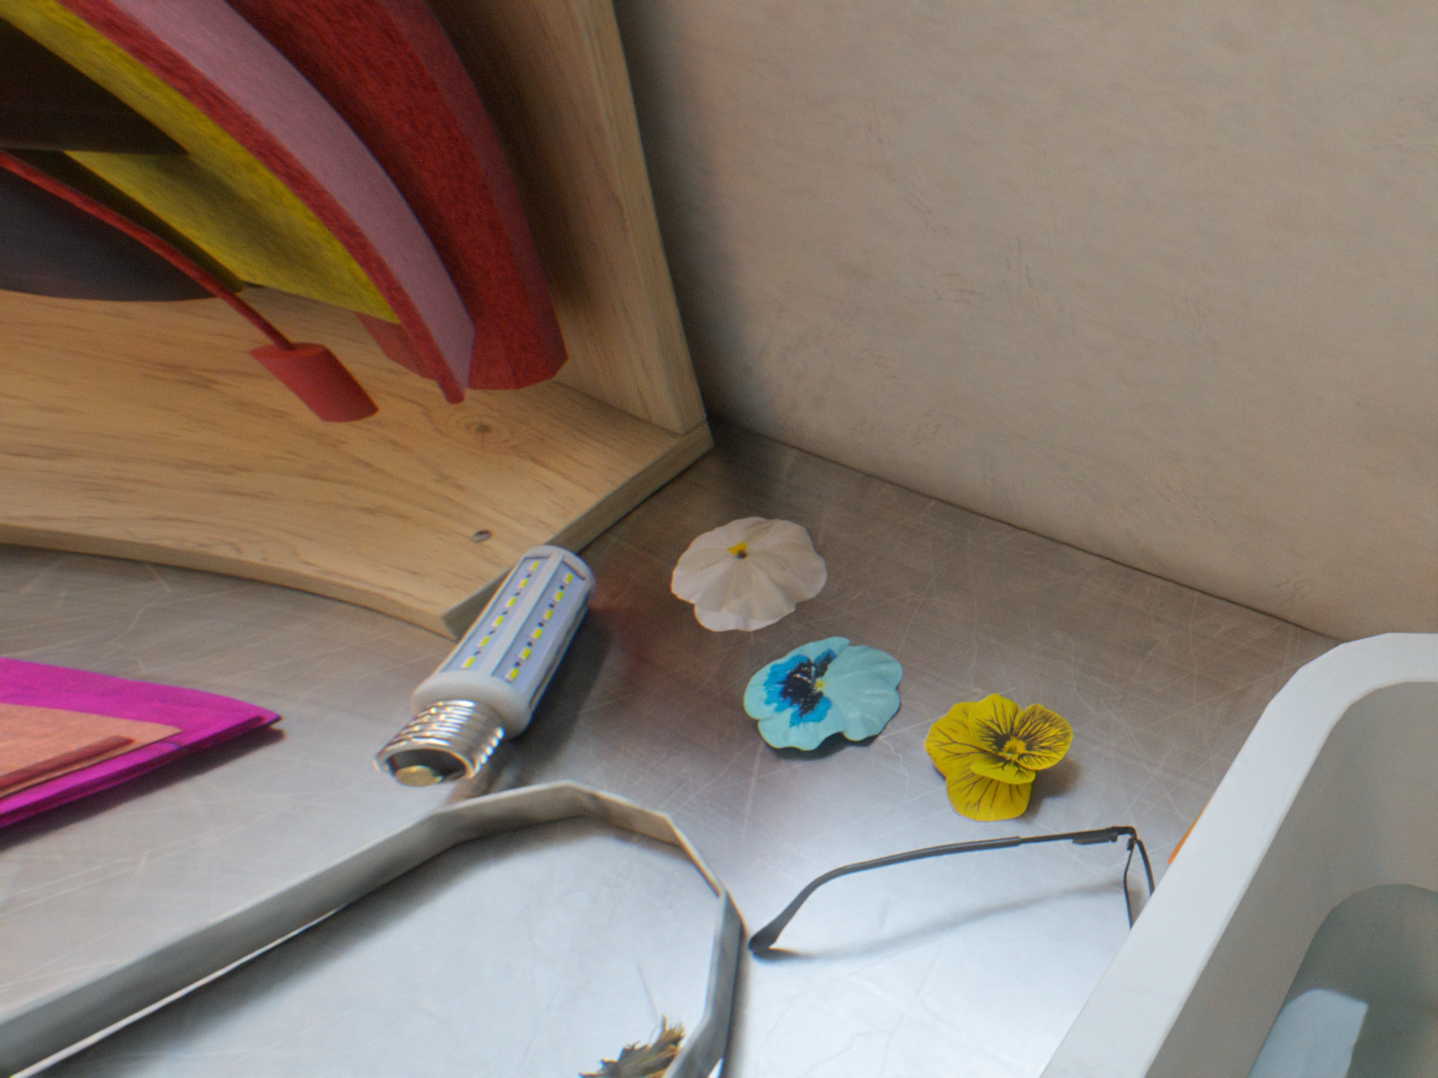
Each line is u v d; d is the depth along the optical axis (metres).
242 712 0.374
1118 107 0.372
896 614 0.460
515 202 0.415
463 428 0.491
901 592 0.471
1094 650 0.457
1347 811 0.268
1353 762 0.259
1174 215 0.388
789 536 0.480
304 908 0.322
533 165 0.441
